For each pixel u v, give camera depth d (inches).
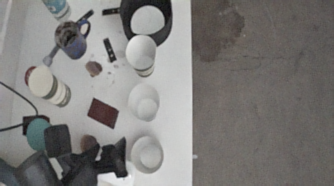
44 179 13.05
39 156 13.25
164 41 29.92
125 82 29.30
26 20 31.44
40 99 29.18
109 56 29.92
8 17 27.31
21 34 30.66
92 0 31.60
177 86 29.06
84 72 29.68
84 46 29.13
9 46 27.96
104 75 29.54
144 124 28.31
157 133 28.08
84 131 28.30
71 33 29.52
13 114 28.89
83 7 31.44
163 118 28.39
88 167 16.55
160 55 29.84
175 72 29.39
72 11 31.39
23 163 13.80
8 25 27.41
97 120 26.48
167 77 29.30
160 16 30.84
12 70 28.91
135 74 29.46
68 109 28.85
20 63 30.21
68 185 14.93
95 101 26.87
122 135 28.13
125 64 29.73
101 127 28.35
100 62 29.87
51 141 15.41
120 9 27.73
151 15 30.90
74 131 28.33
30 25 31.25
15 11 28.72
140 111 28.36
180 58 29.71
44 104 29.04
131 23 30.76
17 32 29.62
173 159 27.49
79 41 27.36
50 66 29.97
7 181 22.36
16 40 29.51
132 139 28.01
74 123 28.51
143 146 27.22
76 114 28.71
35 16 31.49
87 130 28.32
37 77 23.56
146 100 28.59
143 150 27.52
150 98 28.43
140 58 29.58
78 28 26.81
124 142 19.47
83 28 30.83
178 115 28.41
